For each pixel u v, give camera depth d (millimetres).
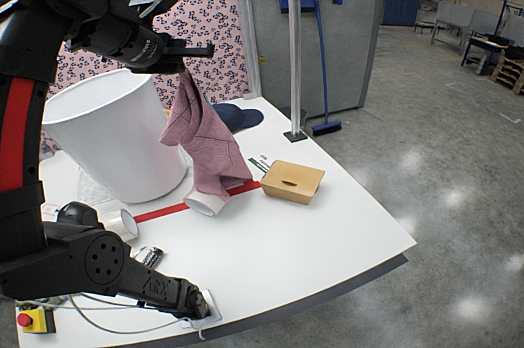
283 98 1924
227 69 932
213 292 455
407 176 1658
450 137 1969
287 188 581
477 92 2725
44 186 728
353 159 1832
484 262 1069
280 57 1603
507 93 2762
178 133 420
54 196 687
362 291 1087
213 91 994
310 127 2178
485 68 3155
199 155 440
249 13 729
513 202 1347
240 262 507
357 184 651
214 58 871
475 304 889
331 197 626
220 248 537
